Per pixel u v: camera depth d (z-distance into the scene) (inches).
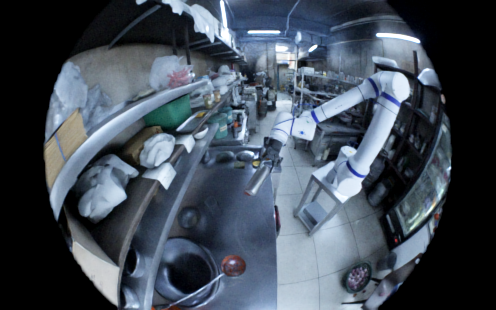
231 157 47.40
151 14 6.22
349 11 31.06
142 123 20.58
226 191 32.16
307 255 37.95
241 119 66.65
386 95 10.71
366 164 18.09
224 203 29.12
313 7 49.51
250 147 52.52
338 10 38.28
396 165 38.27
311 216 45.38
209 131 26.83
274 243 20.33
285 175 78.93
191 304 7.08
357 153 19.89
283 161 90.24
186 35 15.32
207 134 25.70
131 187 9.83
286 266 35.72
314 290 23.11
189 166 17.60
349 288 14.43
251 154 47.93
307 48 115.14
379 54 36.81
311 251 39.05
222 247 20.14
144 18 6.19
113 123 5.20
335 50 92.34
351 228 41.93
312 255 37.36
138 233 8.37
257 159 43.71
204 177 36.72
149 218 10.24
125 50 10.52
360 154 18.91
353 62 72.23
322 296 19.13
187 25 15.12
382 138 13.94
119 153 12.55
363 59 57.46
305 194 43.68
